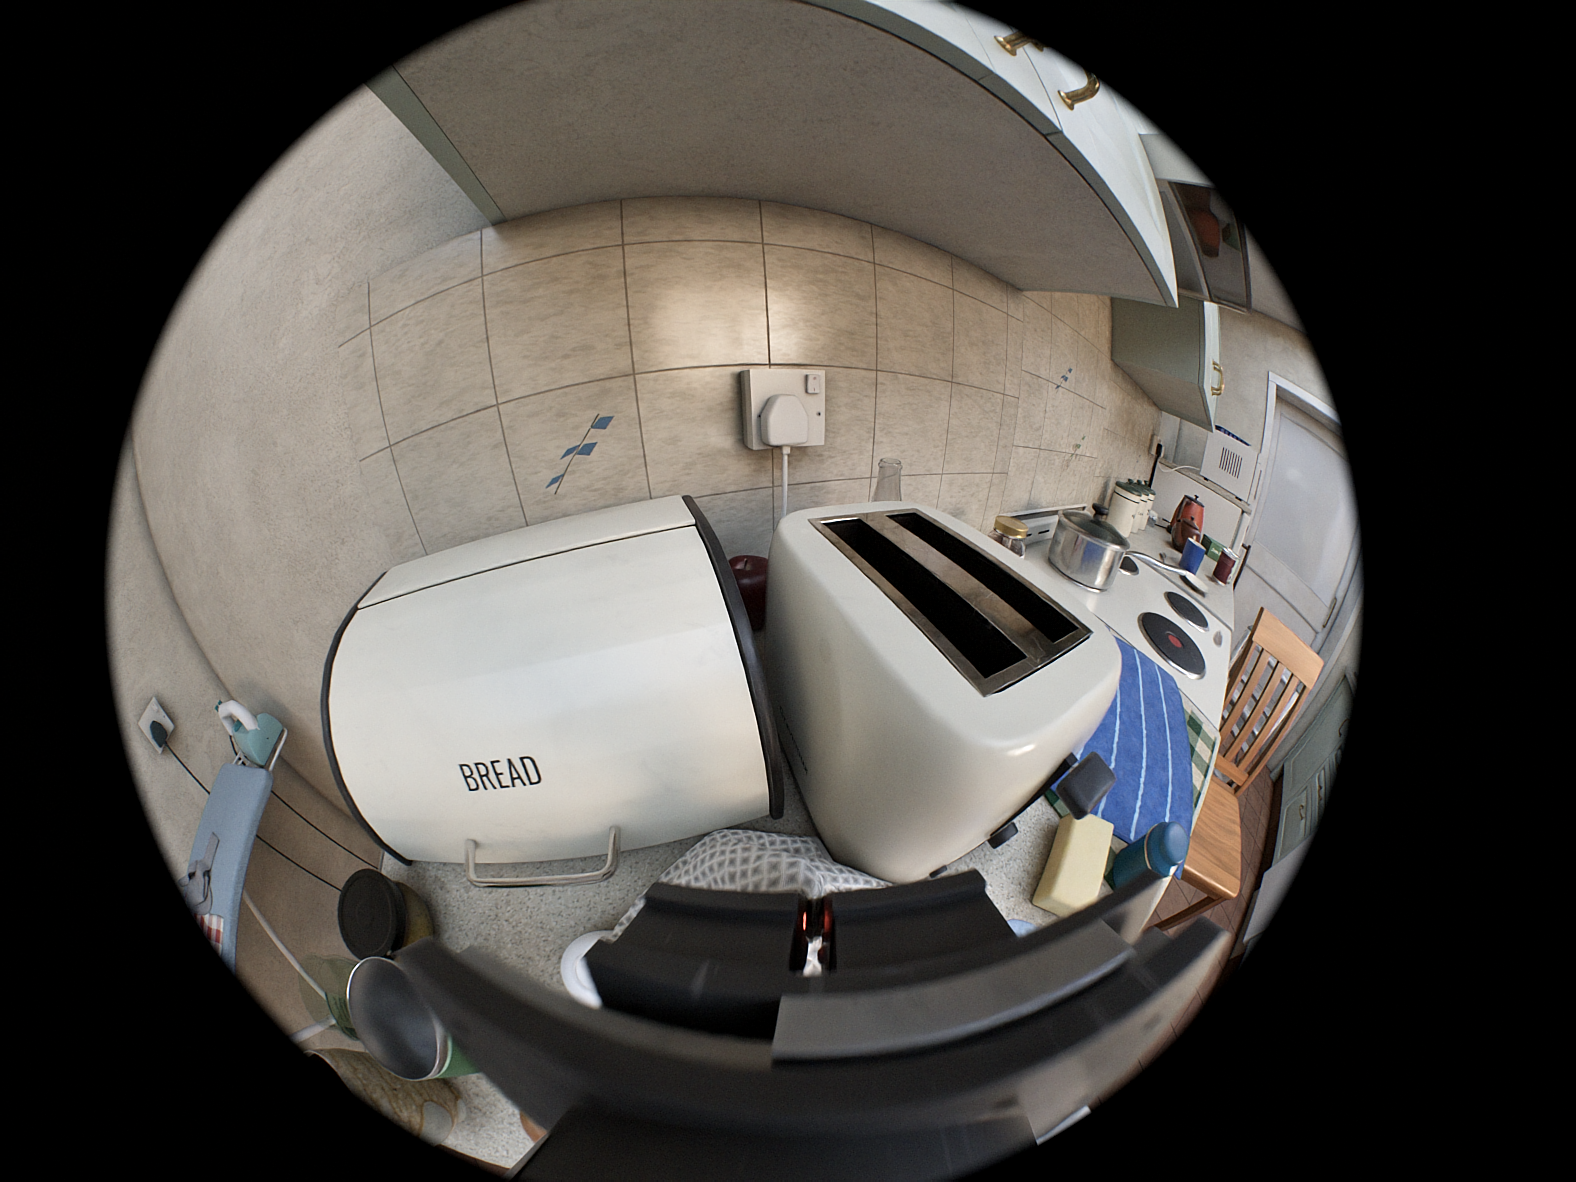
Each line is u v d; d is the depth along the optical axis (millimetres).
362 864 492
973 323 362
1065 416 506
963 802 100
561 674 194
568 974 108
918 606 200
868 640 143
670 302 285
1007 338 384
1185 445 815
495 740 175
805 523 247
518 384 284
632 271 255
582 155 114
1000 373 418
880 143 106
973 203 153
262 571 219
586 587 225
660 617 217
